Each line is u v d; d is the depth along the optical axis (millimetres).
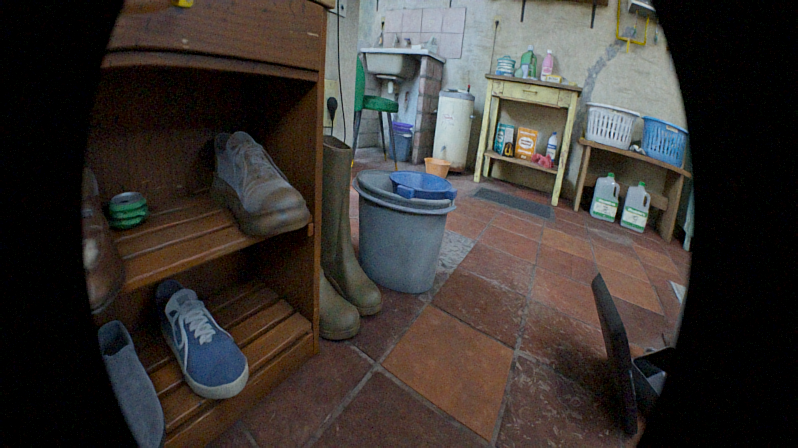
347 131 1010
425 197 843
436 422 549
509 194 2302
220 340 473
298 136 564
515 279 1093
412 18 3093
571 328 851
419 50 2627
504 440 523
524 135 2392
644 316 928
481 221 1644
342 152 796
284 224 443
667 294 1081
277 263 684
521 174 2699
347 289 828
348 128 1012
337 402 562
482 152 2469
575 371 692
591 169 2331
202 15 313
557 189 2158
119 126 434
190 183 575
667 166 1667
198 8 307
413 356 697
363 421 534
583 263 1293
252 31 375
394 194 837
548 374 680
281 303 677
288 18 419
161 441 335
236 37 357
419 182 1027
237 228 475
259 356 531
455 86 2947
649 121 1786
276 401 541
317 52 483
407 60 2907
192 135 560
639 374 578
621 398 515
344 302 751
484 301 939
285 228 447
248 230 449
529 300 977
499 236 1468
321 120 536
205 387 420
